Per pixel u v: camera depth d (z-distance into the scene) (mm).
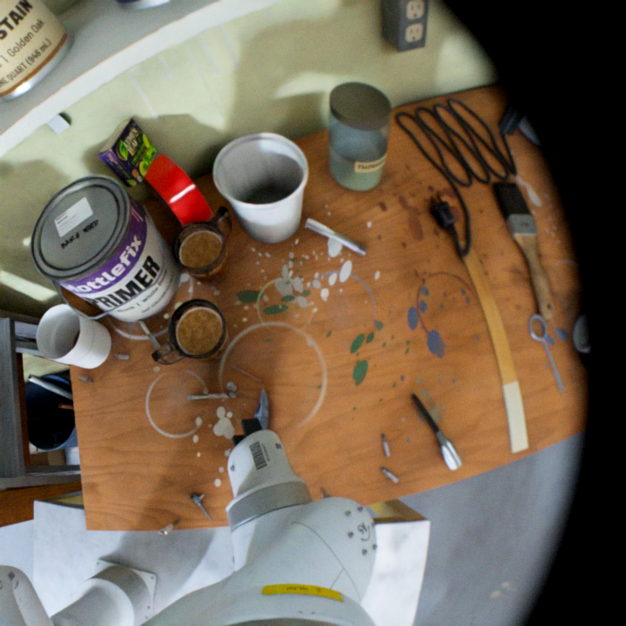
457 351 235
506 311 178
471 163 193
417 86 219
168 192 423
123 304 449
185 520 453
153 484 497
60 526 642
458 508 548
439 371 252
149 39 164
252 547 204
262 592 85
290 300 403
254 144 357
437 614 482
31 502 841
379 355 313
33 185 545
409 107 254
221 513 422
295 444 375
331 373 356
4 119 251
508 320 176
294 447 375
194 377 486
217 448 445
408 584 243
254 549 202
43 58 211
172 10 149
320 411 360
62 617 393
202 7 133
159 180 424
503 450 169
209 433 457
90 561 584
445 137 218
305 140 391
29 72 221
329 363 360
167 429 500
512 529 361
